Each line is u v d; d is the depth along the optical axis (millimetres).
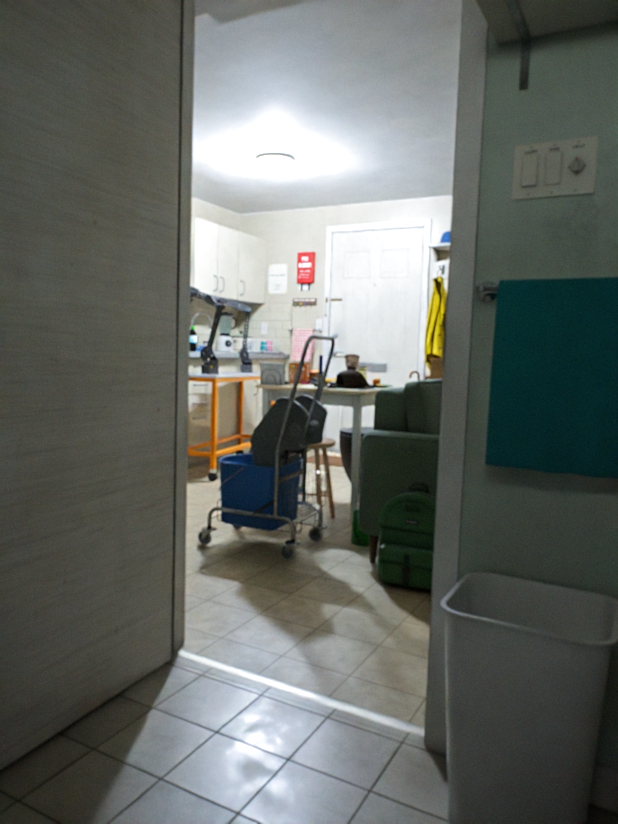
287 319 6239
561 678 1124
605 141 1286
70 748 1495
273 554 2970
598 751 1363
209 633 2123
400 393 2866
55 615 1501
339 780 1413
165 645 1885
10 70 1297
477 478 1451
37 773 1404
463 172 1411
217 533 3280
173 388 1836
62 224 1441
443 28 2663
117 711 1652
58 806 1306
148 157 1676
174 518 1937
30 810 1292
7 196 1310
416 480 2707
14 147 1317
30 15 1329
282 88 3323
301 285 6125
